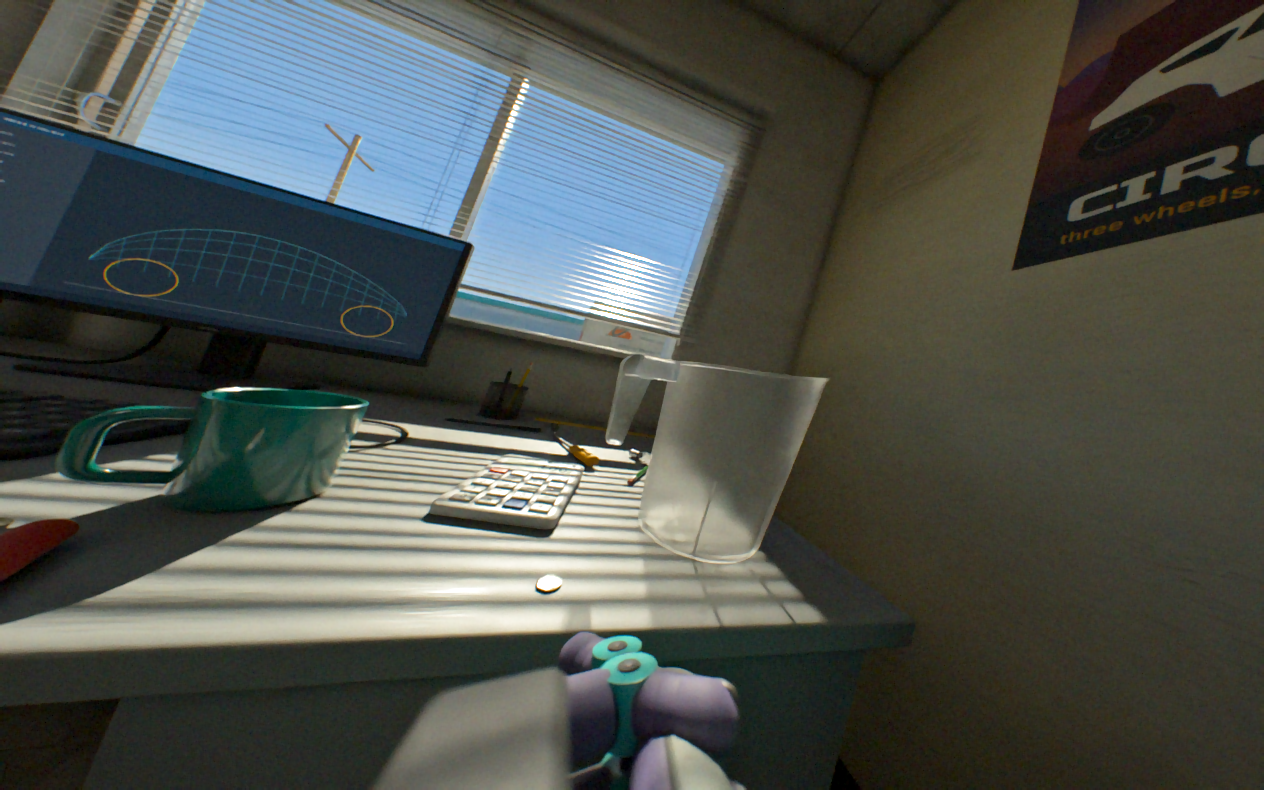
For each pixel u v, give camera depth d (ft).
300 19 2.225
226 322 1.658
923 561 1.802
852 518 2.279
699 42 3.163
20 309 1.961
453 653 0.465
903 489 2.026
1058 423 1.490
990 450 1.689
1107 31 1.817
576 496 1.075
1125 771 1.078
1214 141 1.338
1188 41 1.505
